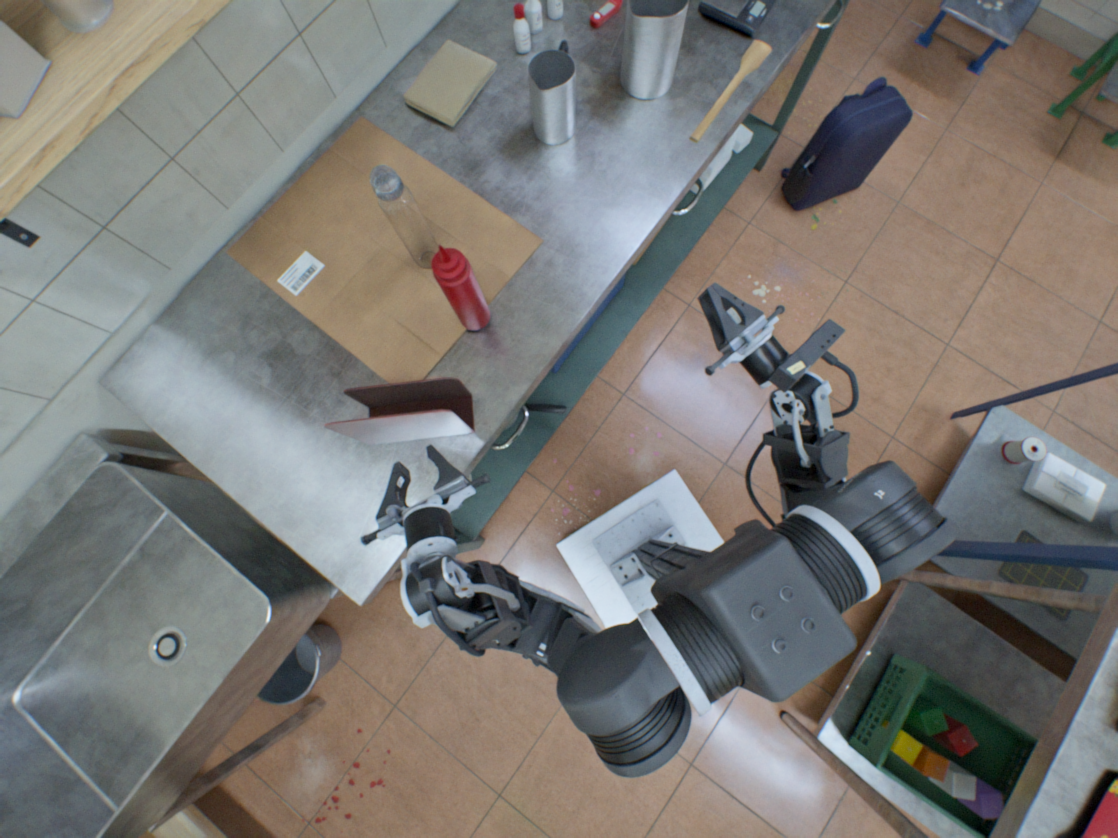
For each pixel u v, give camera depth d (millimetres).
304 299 808
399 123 882
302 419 770
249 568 796
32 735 889
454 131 875
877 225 1814
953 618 1338
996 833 741
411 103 881
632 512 1149
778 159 1882
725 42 905
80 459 805
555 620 599
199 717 739
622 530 1131
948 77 1948
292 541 731
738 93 880
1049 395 1666
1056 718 770
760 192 1853
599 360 1516
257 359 792
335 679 1527
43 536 791
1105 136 1873
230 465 757
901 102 1470
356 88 889
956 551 1235
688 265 1795
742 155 1658
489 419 763
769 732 1469
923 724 1198
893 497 412
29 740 878
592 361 1515
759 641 373
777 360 595
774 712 1481
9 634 839
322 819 1444
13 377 692
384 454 755
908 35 1995
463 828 1433
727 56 898
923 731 1206
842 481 614
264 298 815
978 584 1109
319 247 827
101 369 802
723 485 1626
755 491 1620
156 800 801
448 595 465
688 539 1133
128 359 798
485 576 524
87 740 898
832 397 1682
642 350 1731
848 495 425
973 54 1971
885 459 1633
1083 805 720
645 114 874
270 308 811
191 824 1271
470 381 777
